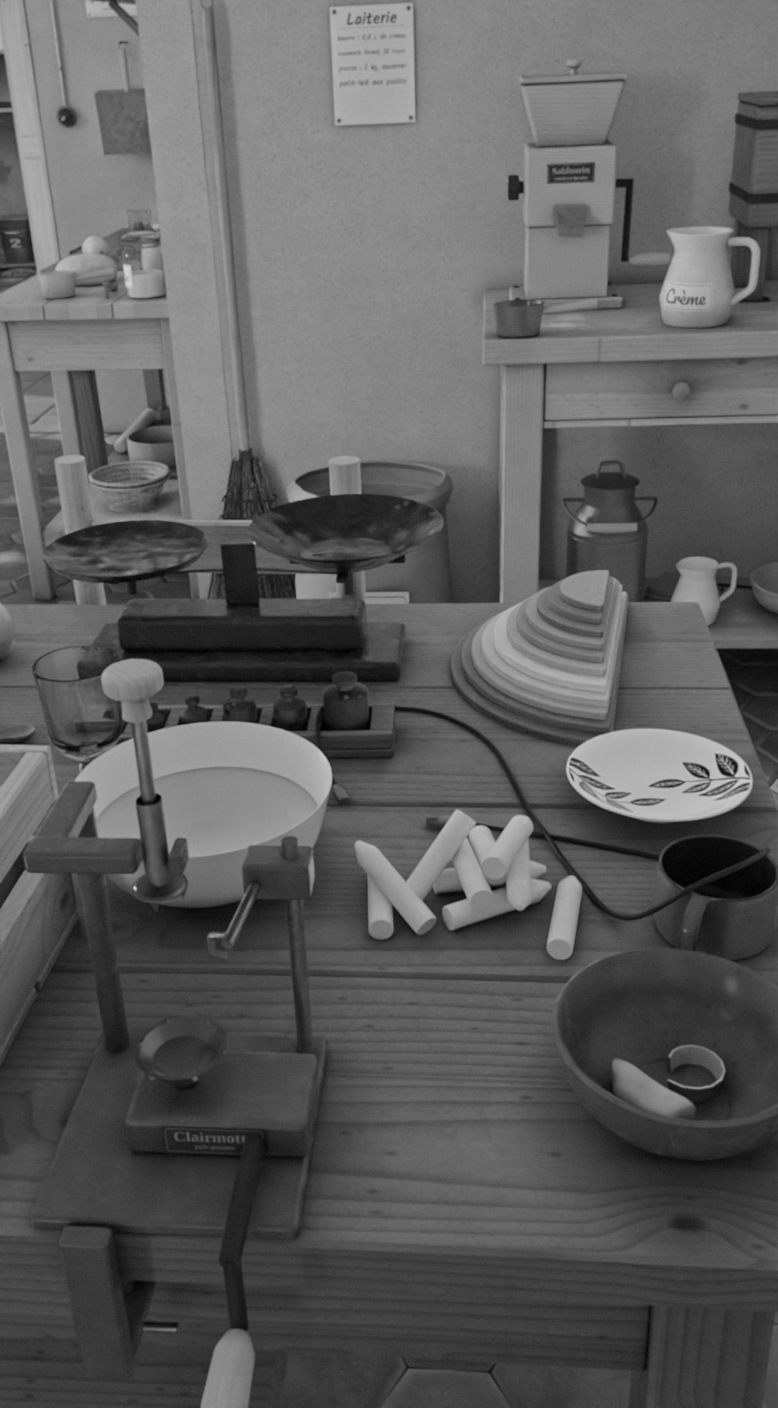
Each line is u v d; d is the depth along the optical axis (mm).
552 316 2537
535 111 2424
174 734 1062
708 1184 727
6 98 9060
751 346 2327
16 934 854
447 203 2791
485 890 923
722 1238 694
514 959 908
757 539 3066
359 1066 820
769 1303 690
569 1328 795
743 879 948
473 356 2931
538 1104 785
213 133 2720
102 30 4518
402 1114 782
